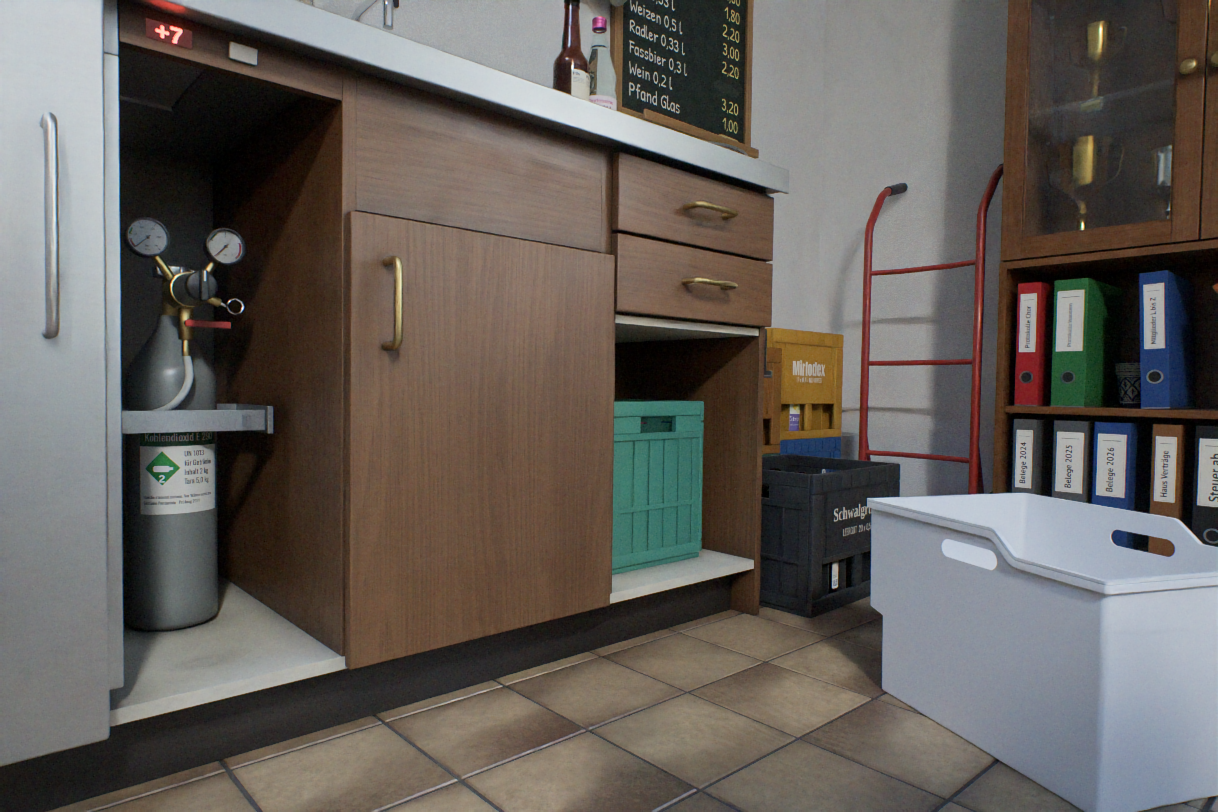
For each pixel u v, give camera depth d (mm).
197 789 881
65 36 734
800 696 1171
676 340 1735
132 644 1023
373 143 993
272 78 906
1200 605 870
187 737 922
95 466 762
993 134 2315
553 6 1923
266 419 1116
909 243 2517
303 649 1013
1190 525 1816
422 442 1033
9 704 722
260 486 1220
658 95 2164
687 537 1574
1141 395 1771
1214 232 1656
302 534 1085
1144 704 852
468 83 1032
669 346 1751
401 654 1022
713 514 1659
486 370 1097
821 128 2748
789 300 2651
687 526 1573
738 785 906
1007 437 2018
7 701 721
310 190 1047
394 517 1009
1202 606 871
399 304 959
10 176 710
